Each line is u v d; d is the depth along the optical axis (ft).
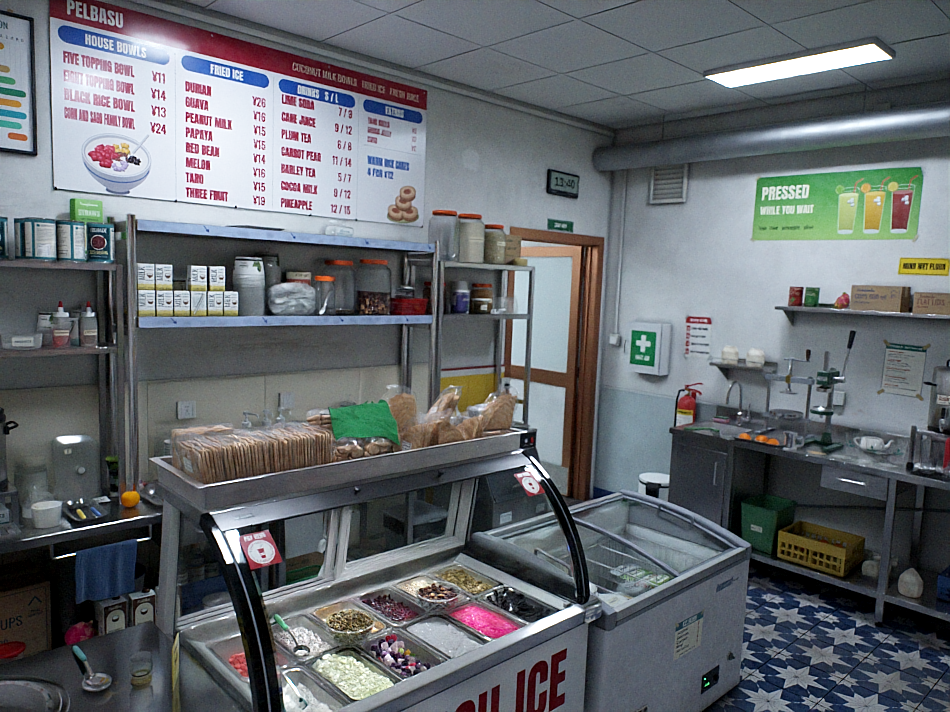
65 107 9.952
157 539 10.055
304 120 12.456
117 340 9.855
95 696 5.469
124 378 10.893
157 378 11.231
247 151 11.813
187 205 11.265
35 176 9.818
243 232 10.853
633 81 14.157
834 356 14.835
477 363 16.007
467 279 15.528
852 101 14.354
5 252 9.290
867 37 11.254
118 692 5.532
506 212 16.128
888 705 10.186
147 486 10.453
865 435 14.392
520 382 20.639
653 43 11.912
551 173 16.884
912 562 13.751
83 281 10.364
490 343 16.222
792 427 15.451
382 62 13.456
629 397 18.563
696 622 9.412
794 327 15.404
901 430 13.991
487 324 16.092
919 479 11.941
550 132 16.846
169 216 11.095
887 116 13.170
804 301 14.765
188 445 6.183
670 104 15.809
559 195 17.303
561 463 19.657
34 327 10.001
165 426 11.373
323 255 13.029
